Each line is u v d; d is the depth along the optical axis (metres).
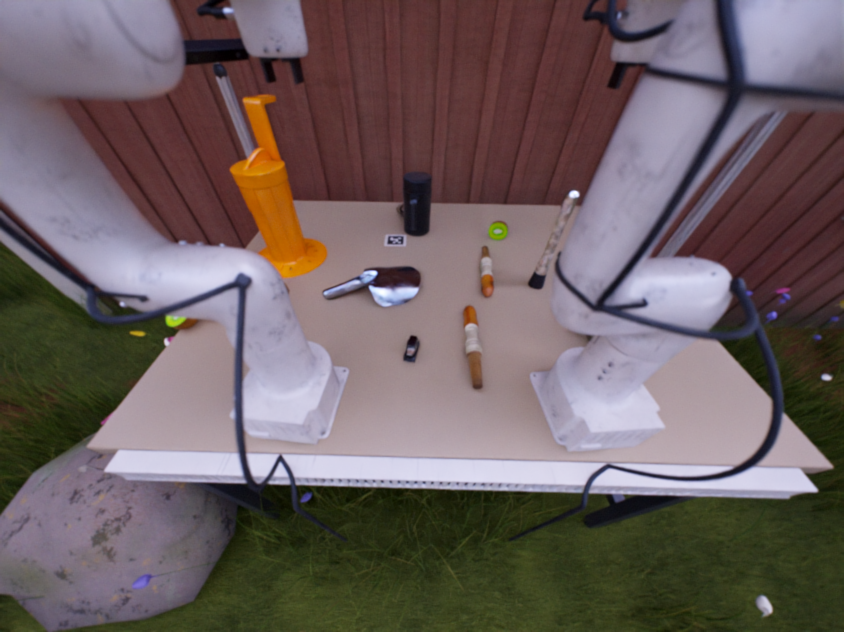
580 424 0.389
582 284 0.249
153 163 1.018
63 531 0.681
